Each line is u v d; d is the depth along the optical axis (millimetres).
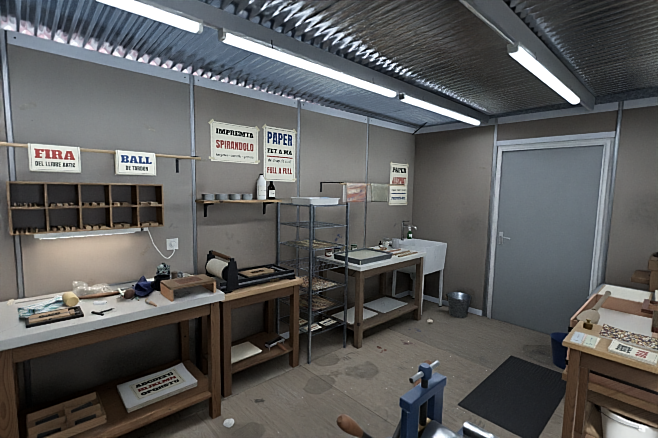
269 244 3198
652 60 2396
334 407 2378
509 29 1710
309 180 3468
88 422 1871
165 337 2612
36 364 2090
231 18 1732
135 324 1869
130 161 1991
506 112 3832
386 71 2608
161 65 2418
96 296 2006
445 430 714
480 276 4151
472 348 3306
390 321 3938
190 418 2237
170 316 1996
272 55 1921
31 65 1959
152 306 1915
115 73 2242
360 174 3997
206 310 2147
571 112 3387
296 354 2897
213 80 2695
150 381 2285
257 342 2958
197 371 2479
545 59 2139
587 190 3326
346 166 3823
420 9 1715
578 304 3430
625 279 3154
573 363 1528
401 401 699
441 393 784
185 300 2025
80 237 2188
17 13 1726
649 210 3009
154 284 2202
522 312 3821
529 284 3752
